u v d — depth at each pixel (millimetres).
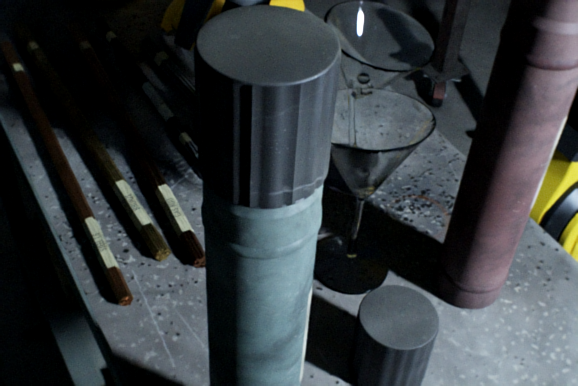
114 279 703
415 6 2684
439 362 668
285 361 462
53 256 1421
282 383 478
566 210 1021
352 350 641
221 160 353
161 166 835
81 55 980
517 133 566
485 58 2466
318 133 345
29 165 827
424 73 2193
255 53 331
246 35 341
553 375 663
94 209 783
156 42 1009
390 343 592
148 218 759
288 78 318
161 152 851
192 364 655
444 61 2158
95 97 918
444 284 707
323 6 2656
